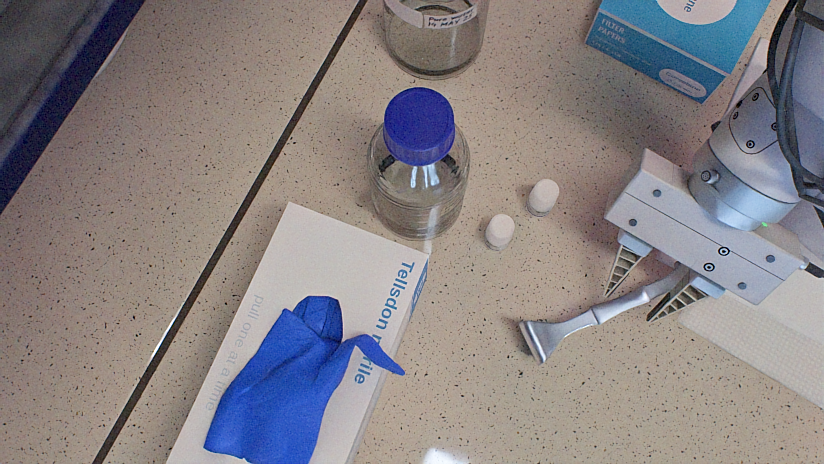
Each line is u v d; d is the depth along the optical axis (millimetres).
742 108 474
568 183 668
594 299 636
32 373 619
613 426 605
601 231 655
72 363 622
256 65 705
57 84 273
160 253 650
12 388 616
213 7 724
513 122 686
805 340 624
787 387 613
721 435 603
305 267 557
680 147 678
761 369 618
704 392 613
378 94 695
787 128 429
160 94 696
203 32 715
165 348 626
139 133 684
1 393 615
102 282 642
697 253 534
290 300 550
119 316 633
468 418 607
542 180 619
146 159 676
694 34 640
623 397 612
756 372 618
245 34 715
